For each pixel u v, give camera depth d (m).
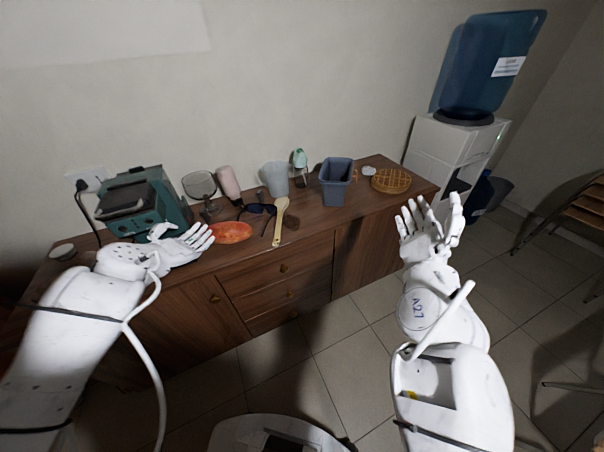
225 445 0.699
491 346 1.204
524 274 1.528
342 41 0.854
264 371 1.172
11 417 0.227
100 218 0.489
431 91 1.187
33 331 0.261
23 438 0.228
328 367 1.170
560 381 1.074
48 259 0.775
